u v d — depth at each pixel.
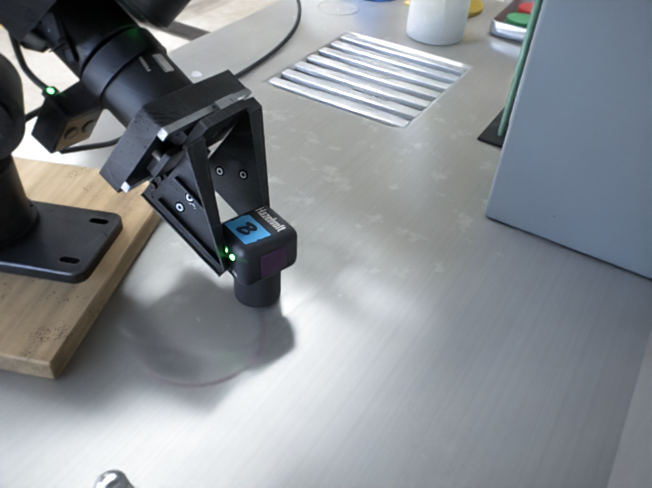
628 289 0.494
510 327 0.456
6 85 0.394
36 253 0.451
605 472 0.369
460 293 0.481
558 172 0.495
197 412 0.387
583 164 0.480
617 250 0.505
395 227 0.541
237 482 0.352
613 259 0.511
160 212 0.422
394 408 0.396
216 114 0.393
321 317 0.454
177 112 0.377
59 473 0.351
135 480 0.350
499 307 0.471
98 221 0.488
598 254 0.516
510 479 0.362
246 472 0.357
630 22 0.408
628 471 0.324
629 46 0.417
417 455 0.371
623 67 0.426
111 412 0.383
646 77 0.421
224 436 0.374
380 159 0.626
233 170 0.453
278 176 0.593
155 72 0.394
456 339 0.444
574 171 0.487
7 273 0.447
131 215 0.507
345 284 0.482
